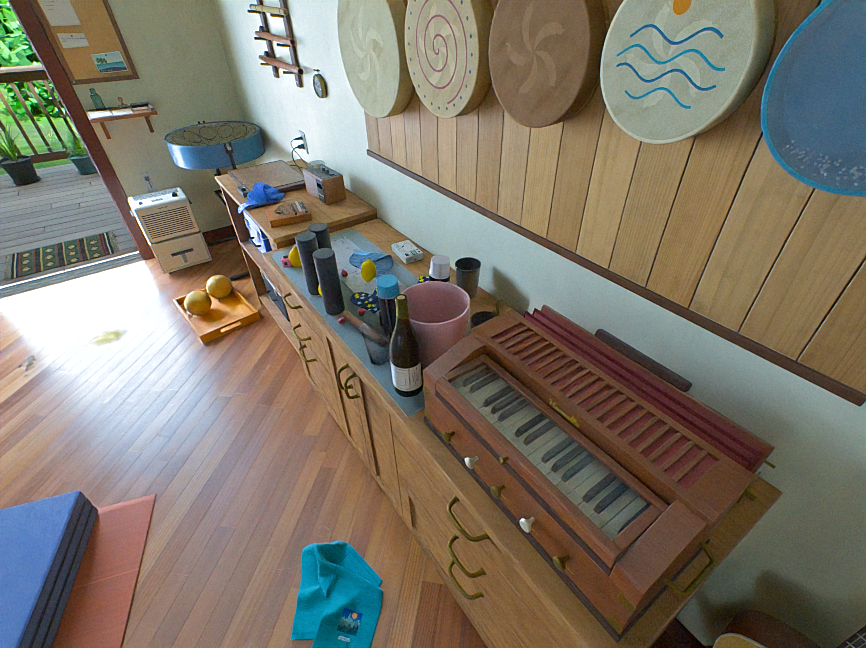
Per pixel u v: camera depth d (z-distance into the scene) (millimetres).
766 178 744
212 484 1890
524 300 1407
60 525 1612
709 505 678
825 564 938
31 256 3474
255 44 2522
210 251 3491
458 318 1123
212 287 2865
